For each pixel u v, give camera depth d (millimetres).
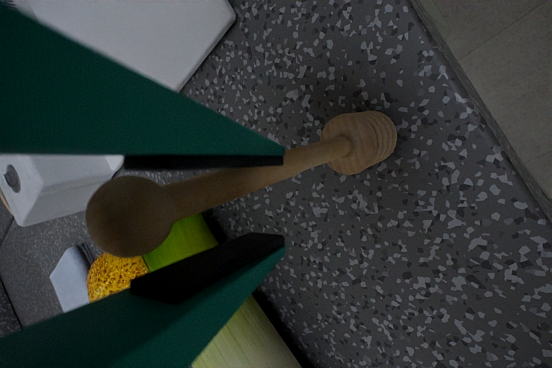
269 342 166
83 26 225
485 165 113
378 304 148
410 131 124
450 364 135
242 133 50
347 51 131
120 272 231
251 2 151
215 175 63
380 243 141
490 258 118
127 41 201
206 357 159
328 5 131
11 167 230
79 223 314
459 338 131
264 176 73
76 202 264
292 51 145
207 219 203
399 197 132
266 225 176
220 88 174
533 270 112
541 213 109
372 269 146
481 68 847
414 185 128
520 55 799
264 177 73
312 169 152
